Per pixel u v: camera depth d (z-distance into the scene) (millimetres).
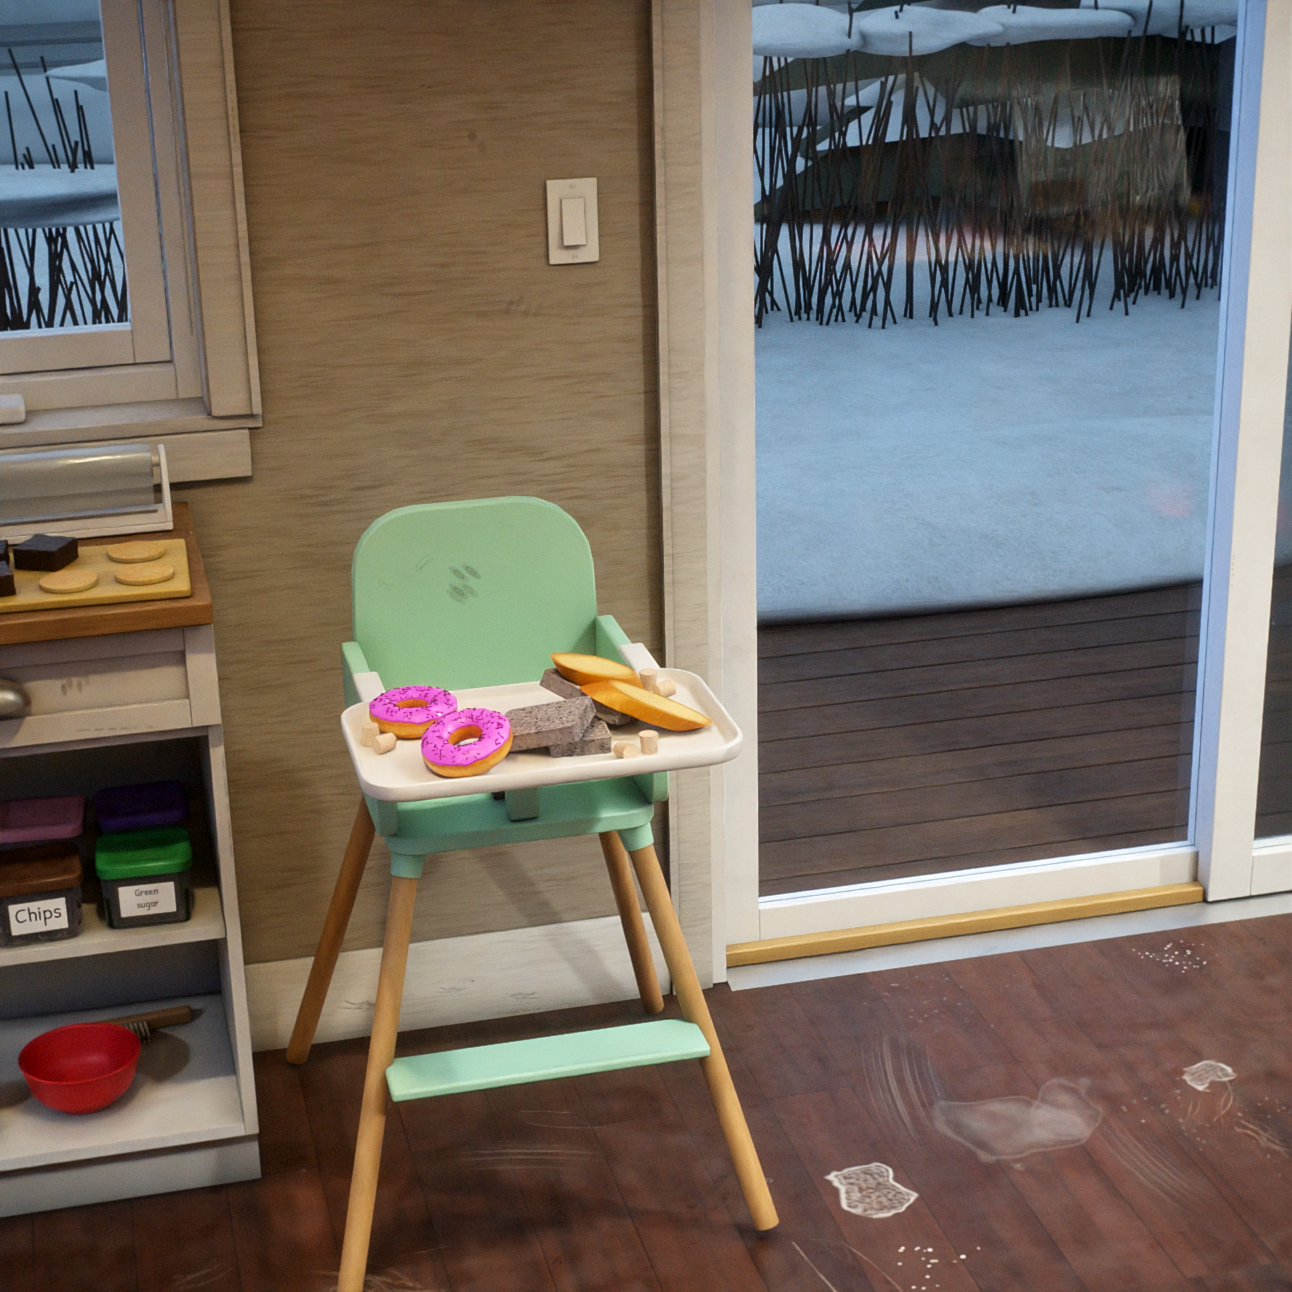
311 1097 3465
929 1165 3261
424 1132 3370
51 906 3036
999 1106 3397
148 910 3081
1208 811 3917
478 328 3314
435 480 3372
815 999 3699
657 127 3261
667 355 3373
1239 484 3707
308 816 3497
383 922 3583
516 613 3193
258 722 3430
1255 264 3588
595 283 3332
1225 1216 3133
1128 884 3965
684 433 3423
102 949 3063
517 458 3390
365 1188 2980
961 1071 3489
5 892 3008
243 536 3333
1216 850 3924
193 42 3087
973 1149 3296
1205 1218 3129
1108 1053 3526
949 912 3901
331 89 3159
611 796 3045
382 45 3156
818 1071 3499
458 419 3350
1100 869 3943
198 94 3110
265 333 3246
